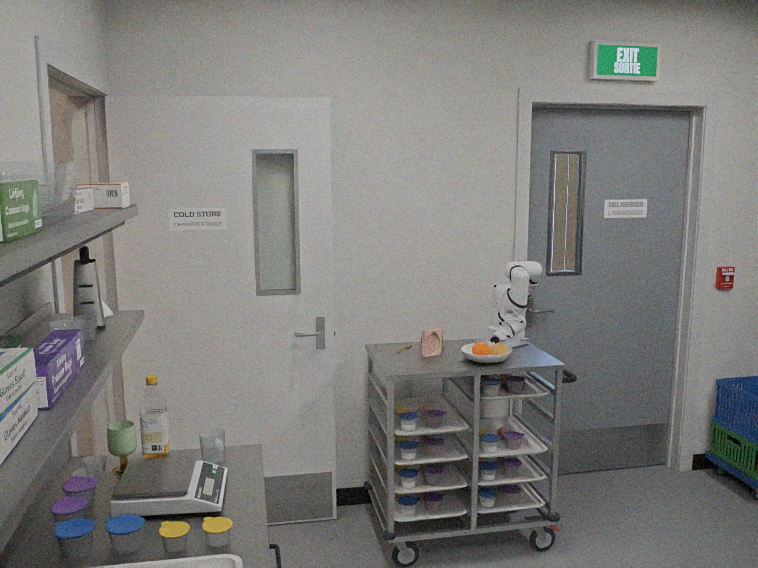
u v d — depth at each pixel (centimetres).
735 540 330.9
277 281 343.8
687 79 366.7
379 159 343.1
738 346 401.0
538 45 348.4
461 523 351.2
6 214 105.1
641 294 394.8
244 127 314.0
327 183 325.3
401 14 333.2
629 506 366.6
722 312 395.0
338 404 360.6
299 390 339.7
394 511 316.9
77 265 183.1
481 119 349.3
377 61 334.9
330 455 348.4
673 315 401.1
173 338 323.9
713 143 374.5
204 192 315.5
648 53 355.2
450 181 351.7
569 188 721.2
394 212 349.0
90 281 184.6
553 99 353.3
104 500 186.9
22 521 168.2
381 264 352.3
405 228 351.5
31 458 103.8
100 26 298.4
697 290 387.9
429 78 341.0
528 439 330.3
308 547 329.4
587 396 399.3
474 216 357.2
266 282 342.9
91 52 278.8
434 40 338.3
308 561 317.6
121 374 327.2
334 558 320.0
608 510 362.7
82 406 128.4
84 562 157.1
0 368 106.1
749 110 376.8
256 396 336.1
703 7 361.6
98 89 284.9
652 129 379.0
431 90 342.1
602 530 342.7
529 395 306.5
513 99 350.7
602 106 367.8
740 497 374.2
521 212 360.3
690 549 324.0
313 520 352.7
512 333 310.9
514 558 319.1
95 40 287.2
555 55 350.9
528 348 330.1
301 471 347.0
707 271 388.6
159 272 317.7
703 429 406.1
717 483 391.5
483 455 308.4
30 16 196.4
